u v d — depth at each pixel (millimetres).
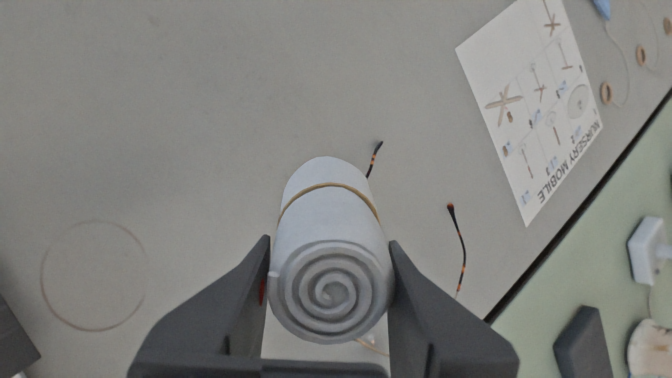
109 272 320
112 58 315
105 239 318
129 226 326
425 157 473
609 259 687
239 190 370
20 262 288
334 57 412
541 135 576
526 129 559
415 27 460
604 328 692
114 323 322
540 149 576
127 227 326
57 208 300
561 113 599
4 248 282
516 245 558
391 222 453
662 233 723
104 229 317
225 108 361
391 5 443
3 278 282
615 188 688
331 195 205
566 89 605
